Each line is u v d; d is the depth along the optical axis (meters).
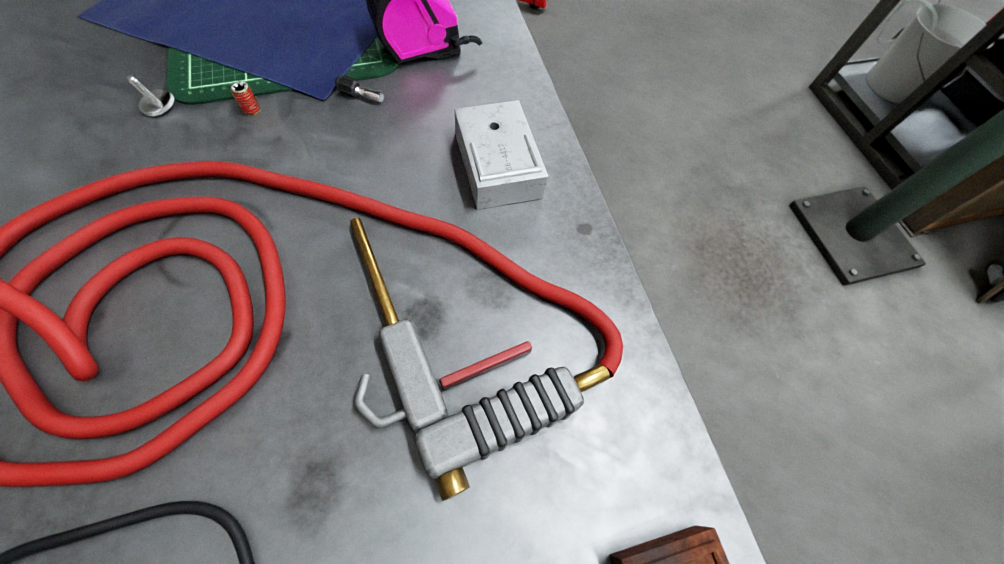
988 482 1.172
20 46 0.420
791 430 1.199
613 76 1.821
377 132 0.401
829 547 1.074
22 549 0.237
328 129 0.399
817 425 1.211
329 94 0.416
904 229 1.552
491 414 0.269
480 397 0.298
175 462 0.268
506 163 0.356
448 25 0.422
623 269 0.353
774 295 1.391
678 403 0.306
